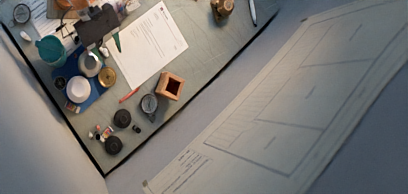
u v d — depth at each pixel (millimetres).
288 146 596
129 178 1198
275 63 1002
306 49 875
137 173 1182
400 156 355
